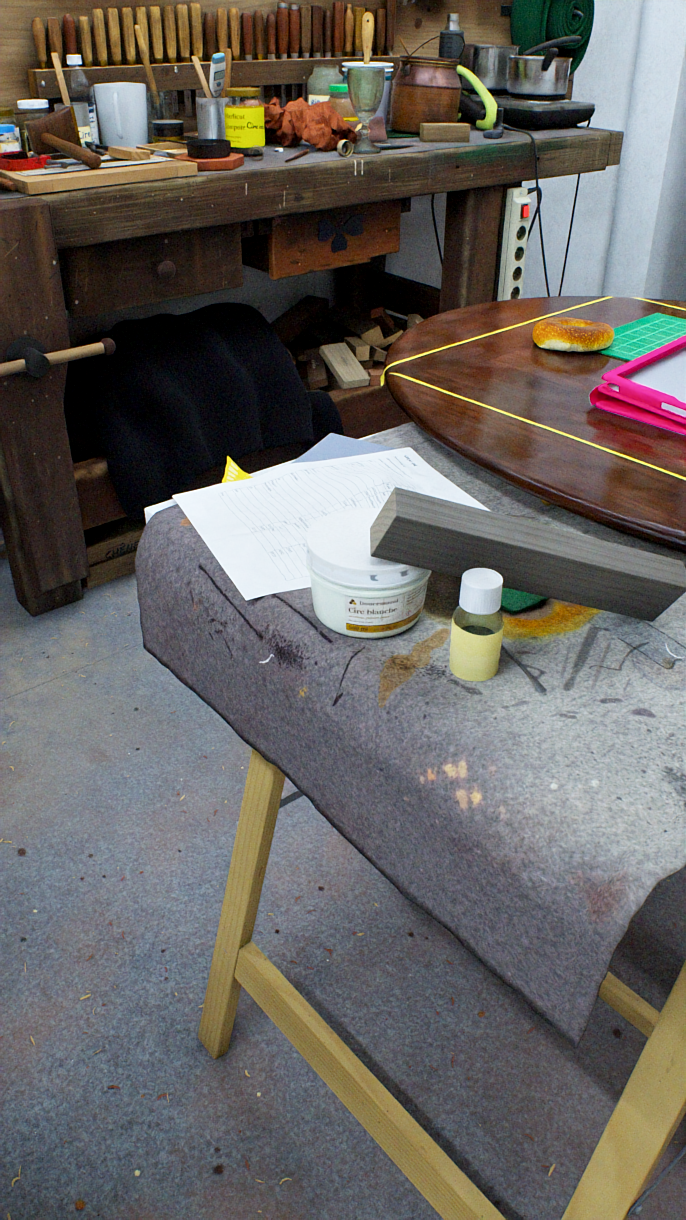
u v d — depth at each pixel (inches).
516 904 23.80
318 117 84.84
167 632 35.73
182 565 33.95
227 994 46.76
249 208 78.03
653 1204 42.65
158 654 37.09
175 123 84.70
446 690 26.96
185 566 33.83
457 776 24.84
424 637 29.31
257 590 31.27
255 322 90.74
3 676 75.79
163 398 82.30
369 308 115.55
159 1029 49.99
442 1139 45.20
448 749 25.24
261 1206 42.55
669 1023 27.97
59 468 74.85
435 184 89.60
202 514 35.77
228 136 81.98
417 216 121.38
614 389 40.75
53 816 62.96
